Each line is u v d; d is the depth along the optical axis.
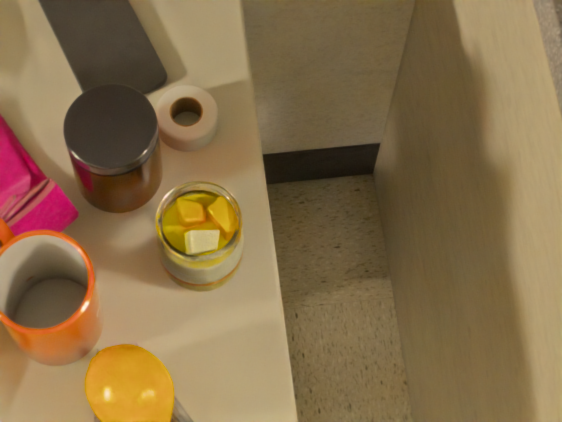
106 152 0.922
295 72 1.538
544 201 0.983
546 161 0.966
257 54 1.484
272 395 0.950
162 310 0.974
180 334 0.967
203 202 0.944
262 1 1.374
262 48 1.472
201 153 1.027
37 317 0.962
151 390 0.883
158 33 1.070
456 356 1.381
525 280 1.064
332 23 1.438
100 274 0.984
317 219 1.819
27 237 0.893
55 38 1.066
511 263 1.106
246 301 0.979
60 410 0.940
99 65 1.046
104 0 1.072
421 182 1.487
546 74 0.940
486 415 1.256
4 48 1.061
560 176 0.933
